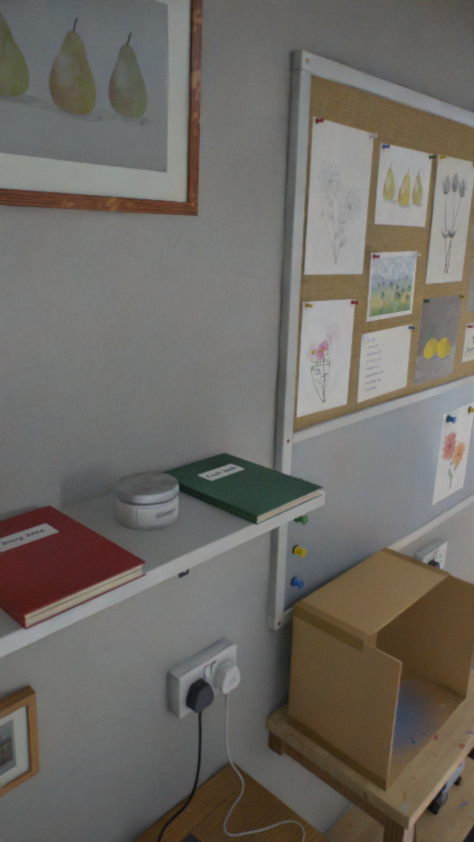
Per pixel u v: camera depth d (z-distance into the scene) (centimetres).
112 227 82.9
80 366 84.1
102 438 89.4
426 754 129.8
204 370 101.2
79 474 87.8
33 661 89.3
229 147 94.5
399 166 126.3
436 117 132.5
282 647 137.5
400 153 125.6
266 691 136.7
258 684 133.8
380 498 152.1
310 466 126.8
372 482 147.4
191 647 114.5
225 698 126.0
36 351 78.9
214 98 90.4
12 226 73.1
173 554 75.1
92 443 88.3
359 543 149.4
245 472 98.1
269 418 116.2
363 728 121.5
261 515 84.1
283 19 96.7
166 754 116.1
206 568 112.6
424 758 128.8
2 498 80.0
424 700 144.5
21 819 94.2
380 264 129.3
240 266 101.9
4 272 73.6
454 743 132.8
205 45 87.2
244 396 109.7
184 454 102.1
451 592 142.3
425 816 176.7
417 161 130.8
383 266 130.3
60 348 81.3
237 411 109.2
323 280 116.5
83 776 101.7
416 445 160.0
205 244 95.3
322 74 102.8
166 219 89.0
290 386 115.1
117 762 106.9
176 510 83.4
